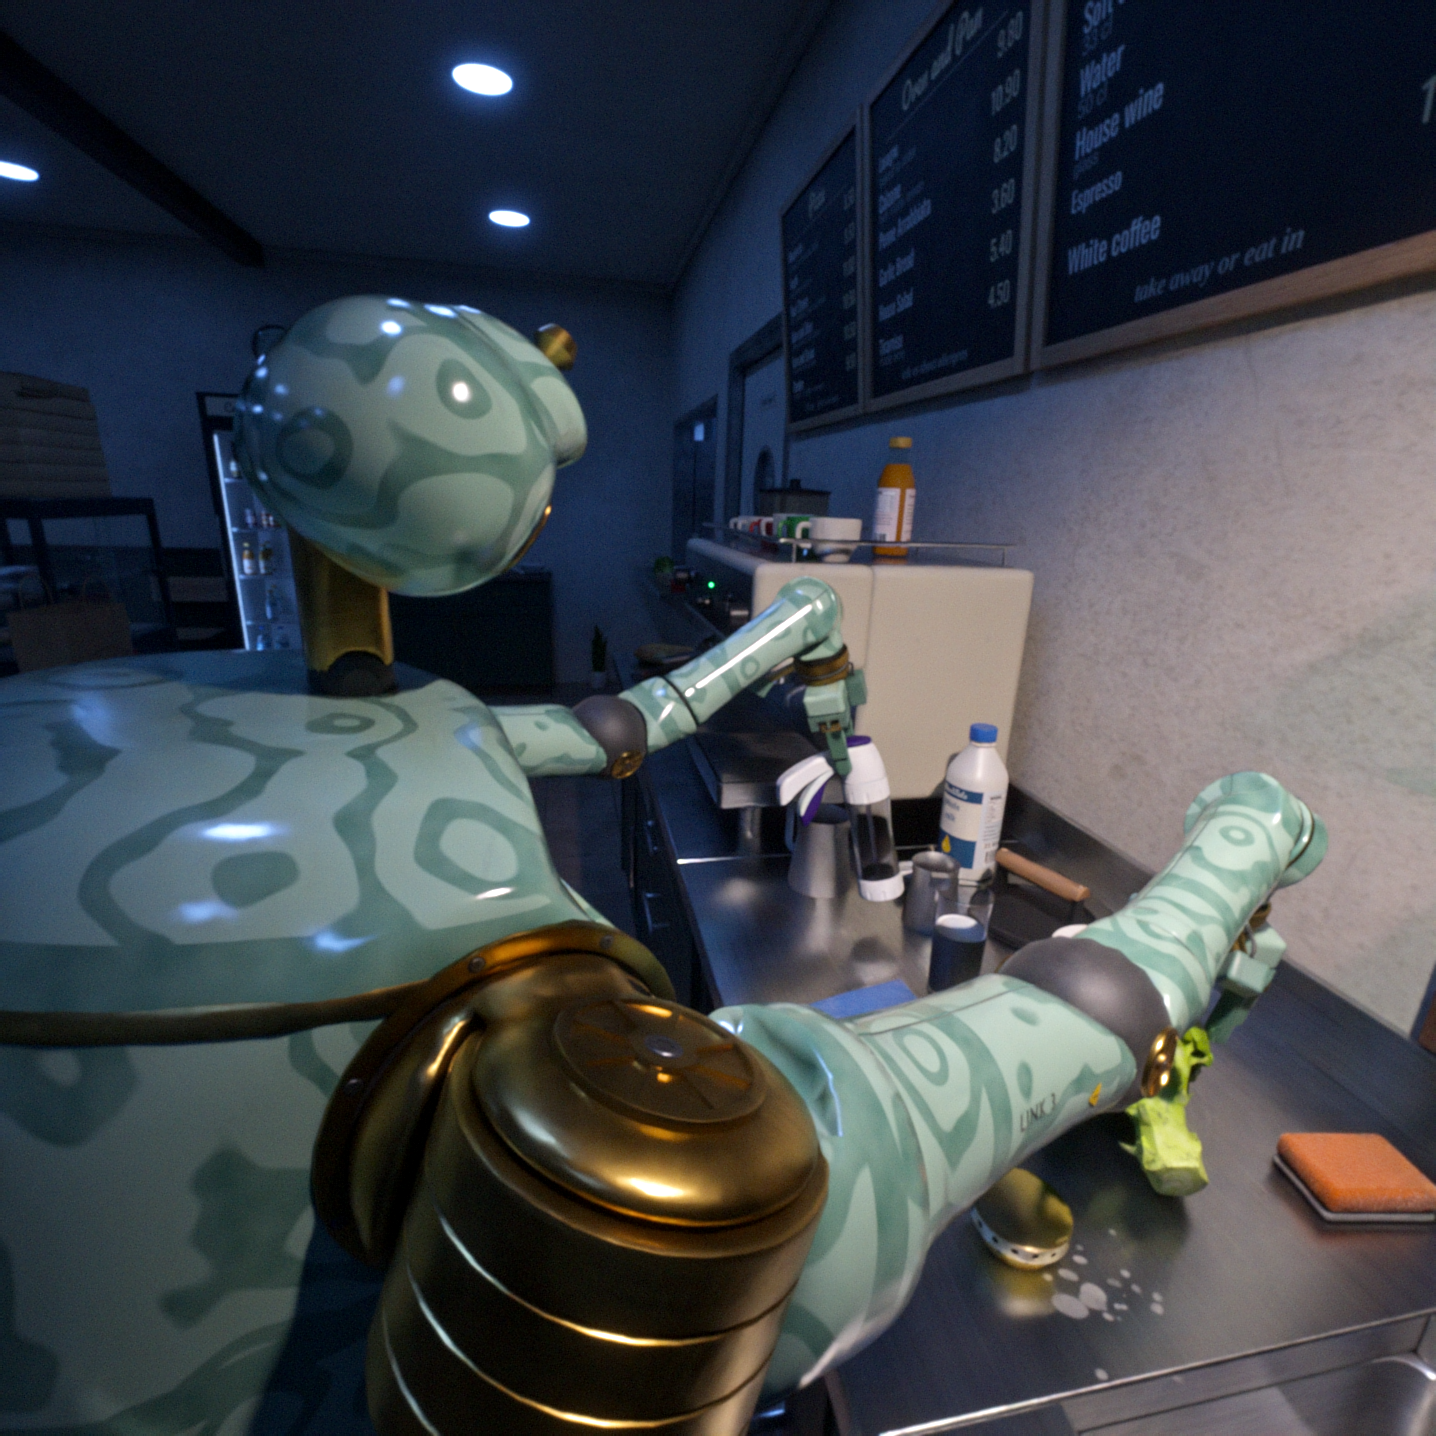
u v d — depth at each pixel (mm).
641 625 6079
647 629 6099
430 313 292
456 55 2625
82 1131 187
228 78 2833
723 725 1547
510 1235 158
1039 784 1323
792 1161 185
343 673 340
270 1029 199
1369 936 781
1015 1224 582
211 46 2628
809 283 2276
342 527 290
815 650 909
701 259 4271
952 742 1291
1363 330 772
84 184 3925
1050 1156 688
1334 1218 632
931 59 1469
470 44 2557
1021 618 1247
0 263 4625
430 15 2408
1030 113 1193
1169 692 1032
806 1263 193
